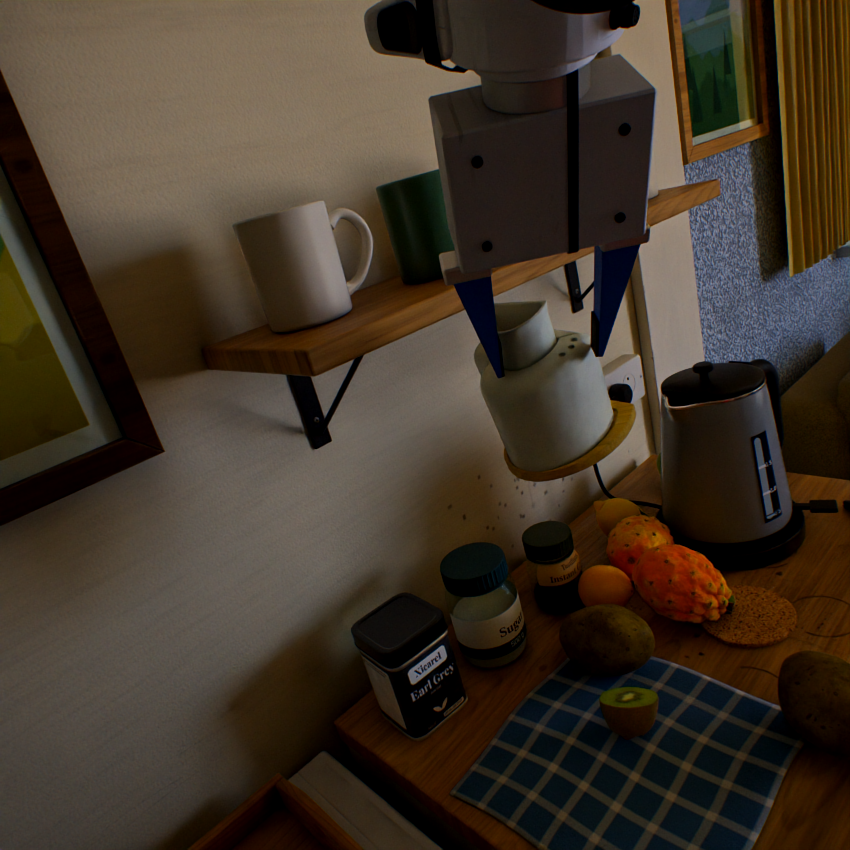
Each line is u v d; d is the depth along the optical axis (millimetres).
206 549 637
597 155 346
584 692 680
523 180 350
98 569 573
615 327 1062
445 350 820
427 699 672
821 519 850
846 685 529
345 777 683
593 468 1060
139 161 563
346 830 624
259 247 530
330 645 747
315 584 726
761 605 725
